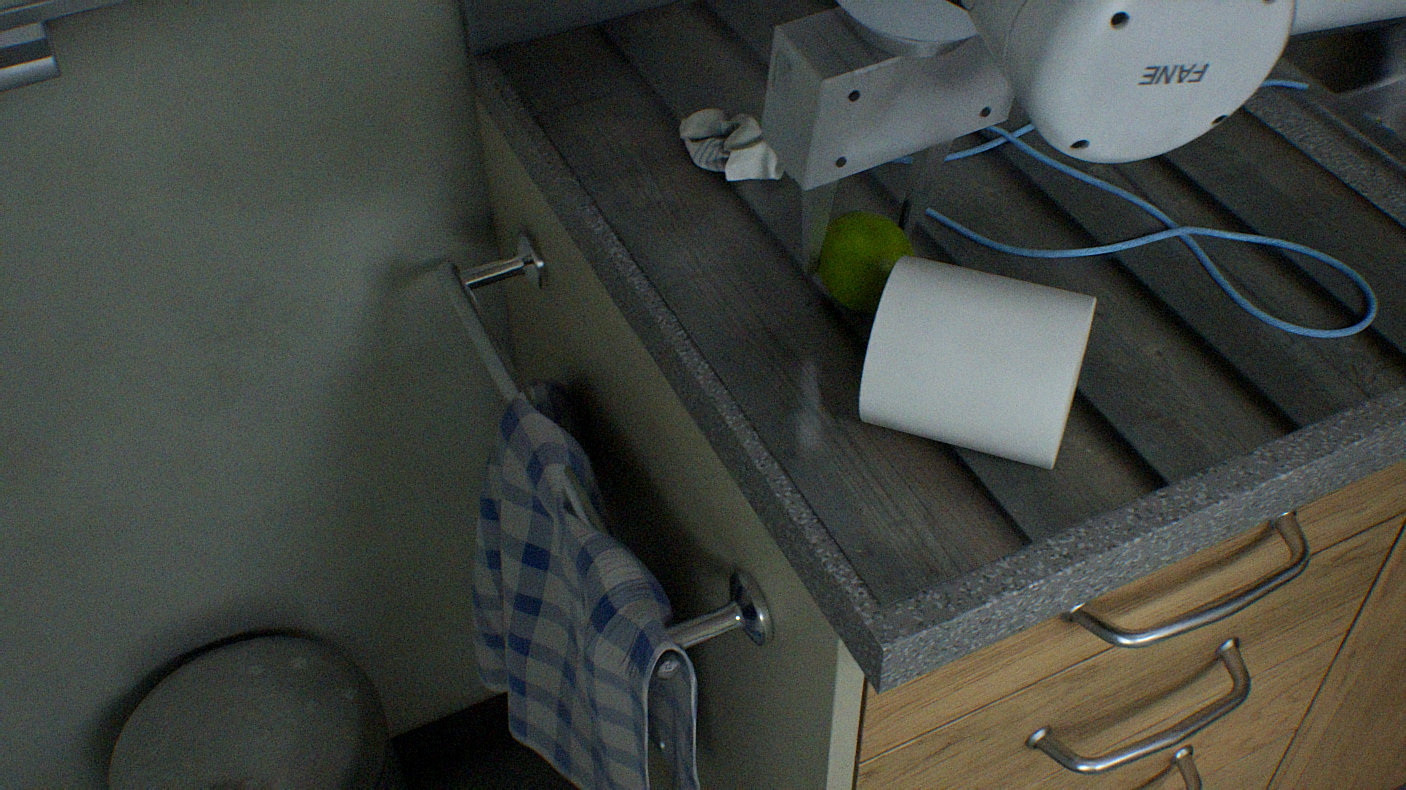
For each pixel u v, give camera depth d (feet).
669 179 3.146
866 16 2.197
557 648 3.514
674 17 3.634
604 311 3.169
